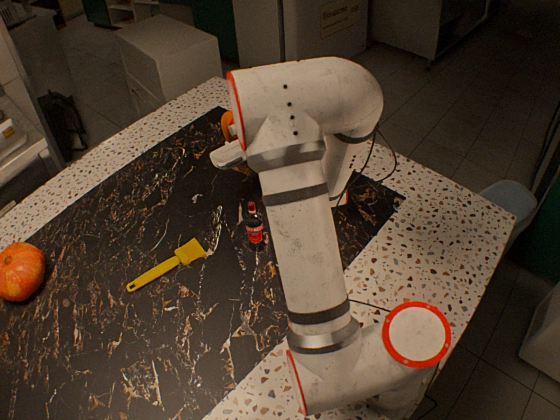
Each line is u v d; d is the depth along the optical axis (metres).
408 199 1.041
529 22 4.300
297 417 0.676
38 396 0.695
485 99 2.730
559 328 1.097
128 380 0.734
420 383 0.631
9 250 0.862
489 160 2.218
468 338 1.460
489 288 1.612
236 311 0.842
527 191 1.408
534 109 2.651
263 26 2.564
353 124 0.535
